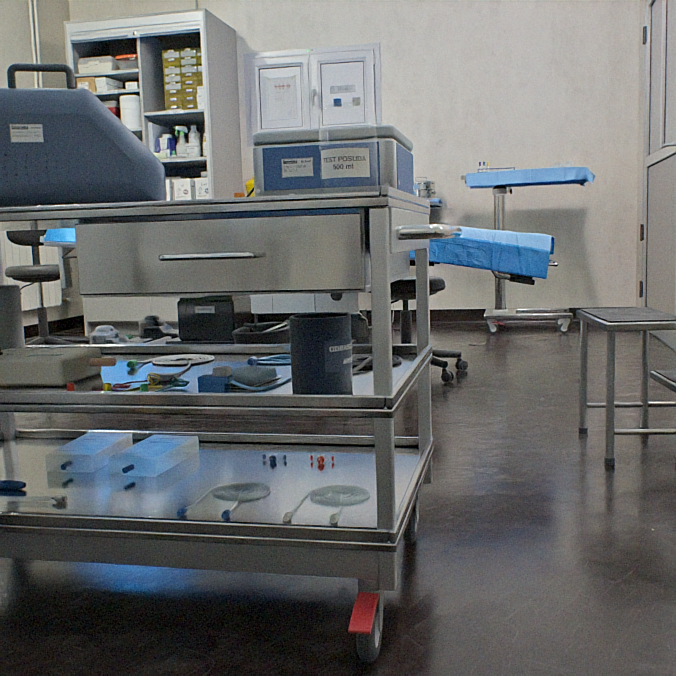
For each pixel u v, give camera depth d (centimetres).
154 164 166.1
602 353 432.5
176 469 163.1
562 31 563.2
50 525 131.8
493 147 582.5
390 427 118.3
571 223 577.7
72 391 128.7
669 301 453.1
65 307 629.5
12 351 157.0
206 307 352.6
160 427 291.1
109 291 125.8
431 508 195.6
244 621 140.5
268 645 131.9
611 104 562.4
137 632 137.8
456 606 143.7
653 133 506.7
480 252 309.6
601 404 261.4
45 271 460.8
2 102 157.6
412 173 159.2
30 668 127.1
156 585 156.5
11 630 139.9
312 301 573.2
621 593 146.7
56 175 160.9
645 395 259.4
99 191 163.2
